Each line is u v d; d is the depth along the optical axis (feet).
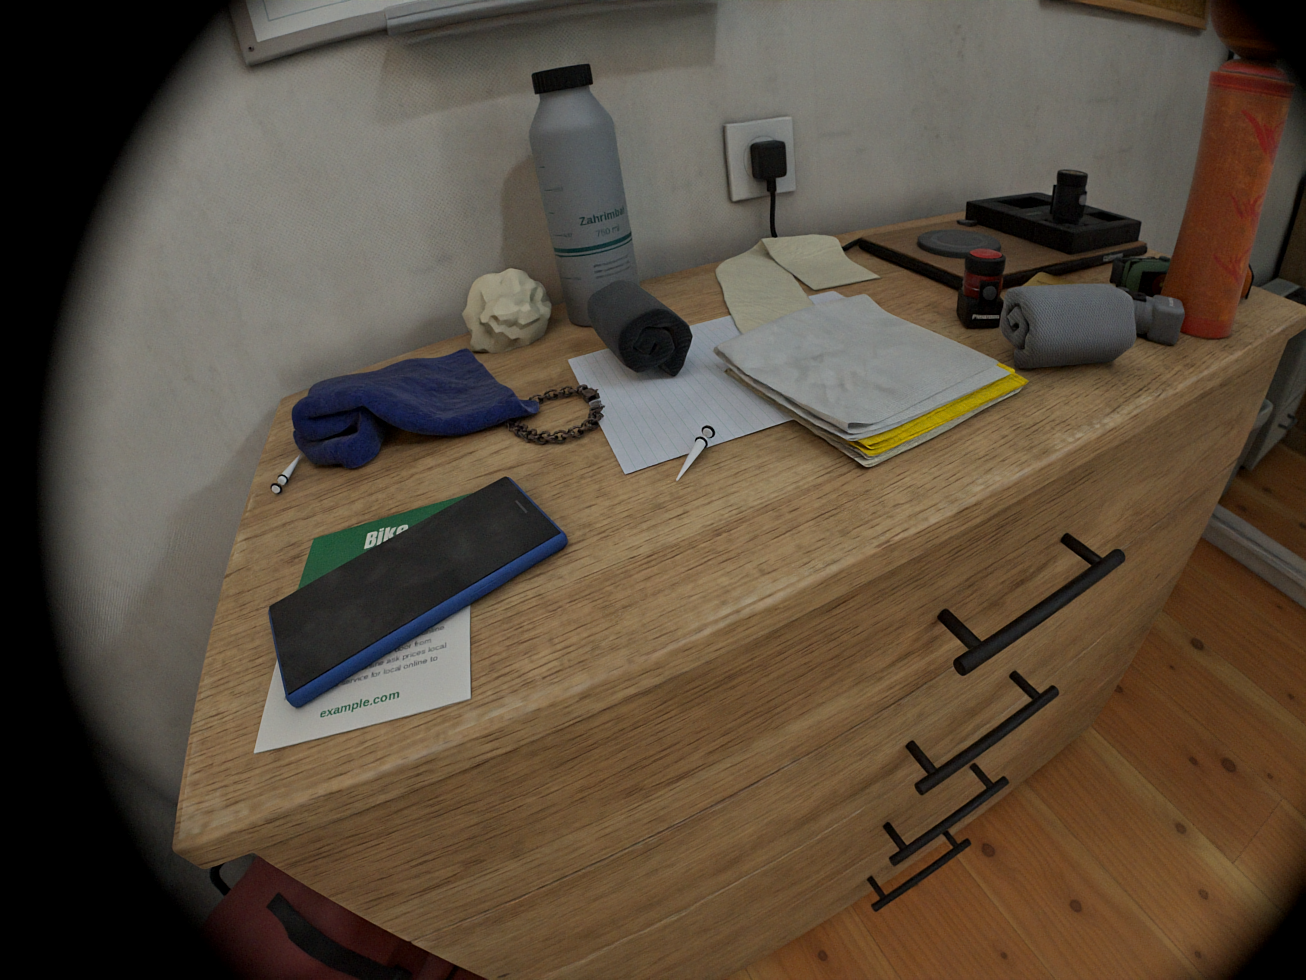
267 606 0.910
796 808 1.453
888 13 1.931
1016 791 3.117
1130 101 2.740
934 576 1.129
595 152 1.435
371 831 0.769
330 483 1.202
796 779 1.343
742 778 1.205
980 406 1.181
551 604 0.878
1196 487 1.805
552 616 0.859
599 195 1.500
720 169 2.001
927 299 1.684
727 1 1.683
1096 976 2.267
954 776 2.068
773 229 2.132
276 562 1.003
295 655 0.774
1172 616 3.903
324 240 1.522
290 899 1.592
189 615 1.832
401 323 1.765
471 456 1.226
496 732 0.726
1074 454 1.087
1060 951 2.399
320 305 1.608
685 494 1.059
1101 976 2.261
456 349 1.716
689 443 1.179
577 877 1.127
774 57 1.856
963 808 1.959
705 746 1.060
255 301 1.501
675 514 1.019
